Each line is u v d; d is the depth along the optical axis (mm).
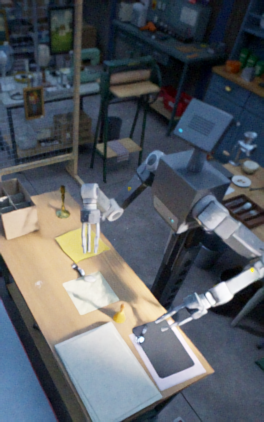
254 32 3201
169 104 4280
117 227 3141
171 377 1276
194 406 2103
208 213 1217
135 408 1171
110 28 5379
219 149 3881
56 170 3691
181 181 1258
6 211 1667
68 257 1647
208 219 1219
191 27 3838
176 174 1272
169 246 1811
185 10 3824
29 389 1928
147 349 1342
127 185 1546
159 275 2024
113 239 3034
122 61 2788
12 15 4275
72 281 1549
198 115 1100
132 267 2827
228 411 2095
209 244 2856
